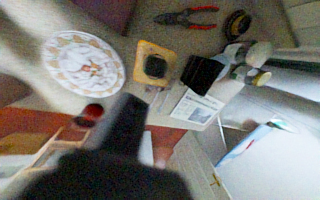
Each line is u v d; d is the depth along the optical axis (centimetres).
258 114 123.5
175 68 32.0
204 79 22.3
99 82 25.9
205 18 26.2
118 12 17.0
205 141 183.2
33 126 116.4
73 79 23.7
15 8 17.1
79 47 20.7
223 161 123.4
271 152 104.7
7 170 95.4
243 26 26.8
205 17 26.0
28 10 17.6
